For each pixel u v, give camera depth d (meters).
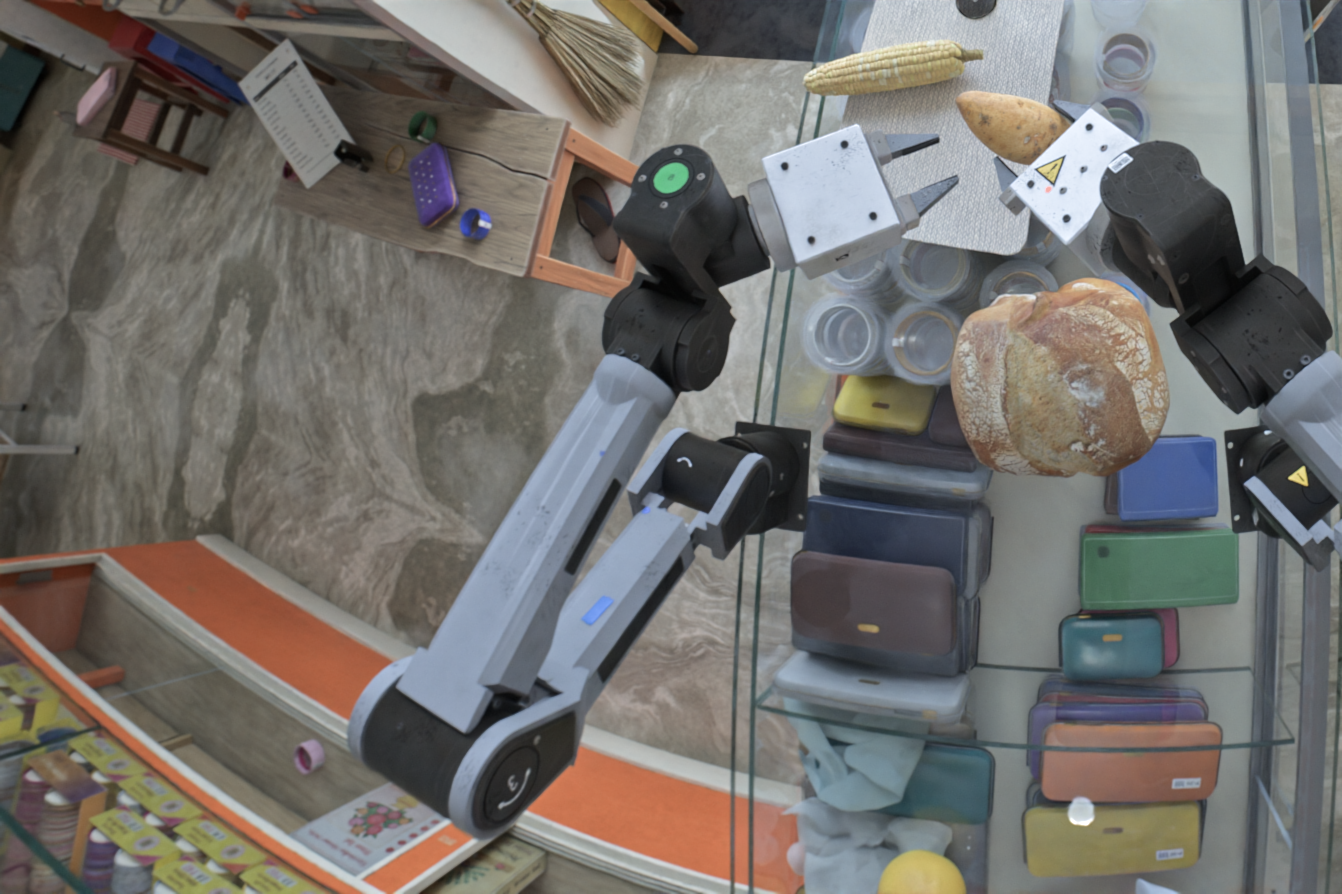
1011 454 0.519
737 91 1.757
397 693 0.166
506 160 1.136
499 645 0.204
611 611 0.298
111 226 1.318
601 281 1.295
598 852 0.632
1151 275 0.407
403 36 0.925
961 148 0.717
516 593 0.227
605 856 0.631
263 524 1.019
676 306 0.394
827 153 0.491
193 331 1.226
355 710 0.150
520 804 0.168
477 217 1.077
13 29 1.005
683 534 0.379
